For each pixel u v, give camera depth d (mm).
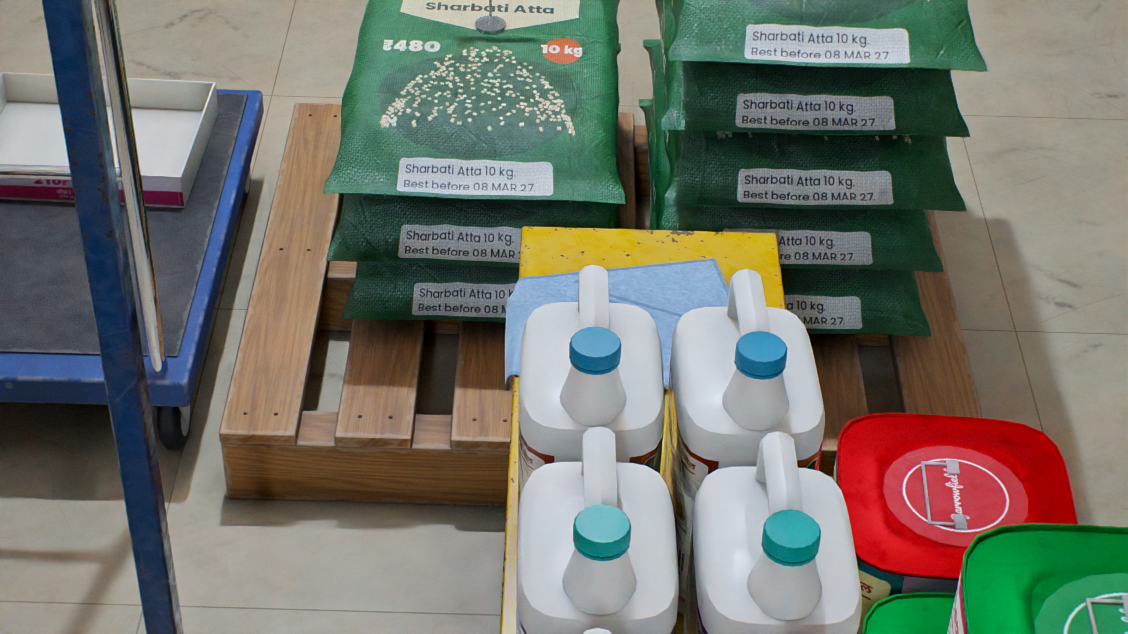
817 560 1459
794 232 2543
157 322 2437
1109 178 3194
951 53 2333
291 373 2562
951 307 2707
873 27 2337
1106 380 2783
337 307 2800
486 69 2579
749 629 1422
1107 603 1340
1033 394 2755
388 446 2476
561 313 1692
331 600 2411
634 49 3488
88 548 2472
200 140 2861
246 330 2631
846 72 2420
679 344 1672
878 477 1937
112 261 1559
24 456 2605
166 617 1825
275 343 2611
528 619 1432
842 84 2415
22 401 2505
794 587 1409
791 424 1590
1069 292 2946
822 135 2480
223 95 3020
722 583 1442
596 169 2468
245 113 2986
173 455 2614
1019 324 2881
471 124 2482
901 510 1901
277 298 2689
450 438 2472
